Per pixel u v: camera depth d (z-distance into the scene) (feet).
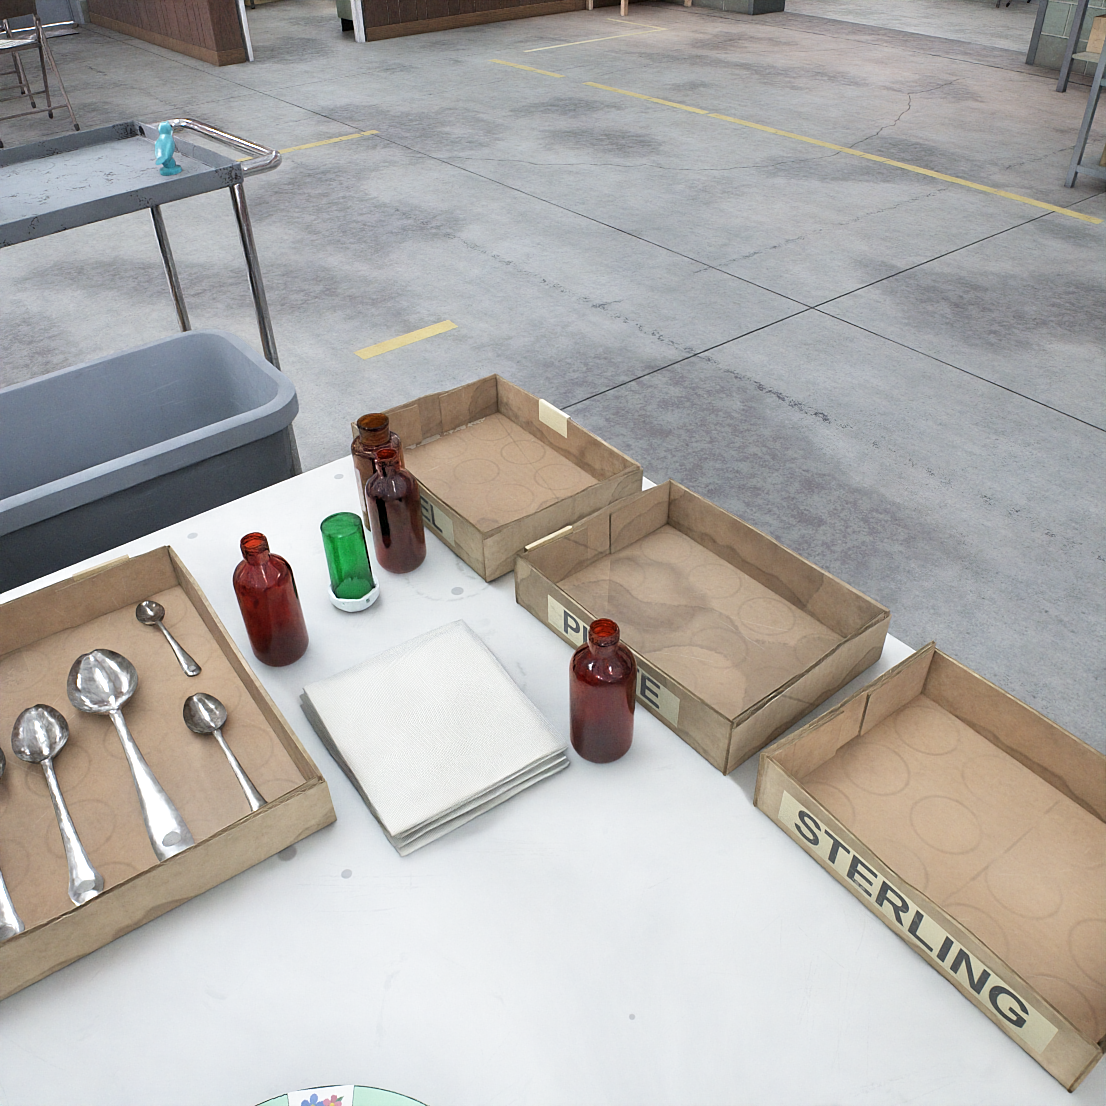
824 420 8.161
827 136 15.382
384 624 2.636
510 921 1.920
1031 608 6.208
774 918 1.910
